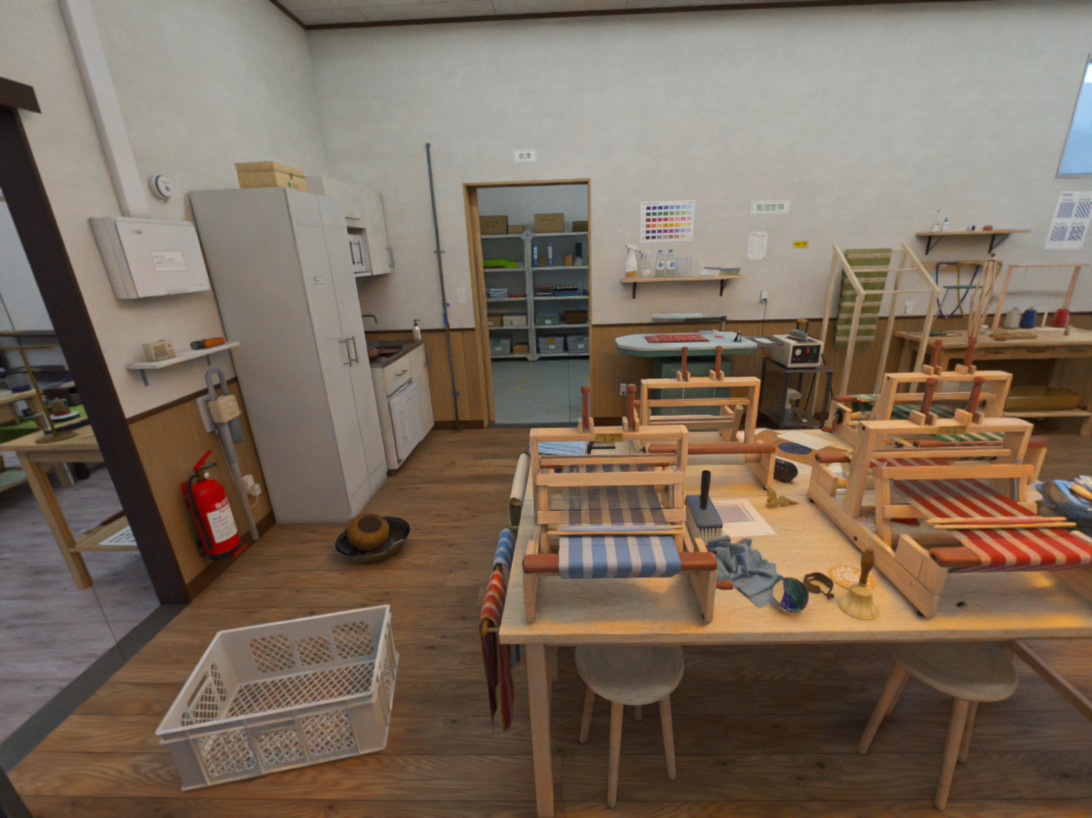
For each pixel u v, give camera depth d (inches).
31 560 101.46
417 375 151.58
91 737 62.67
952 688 46.78
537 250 252.37
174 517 84.79
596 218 145.85
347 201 121.89
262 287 94.19
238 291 94.54
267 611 84.68
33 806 54.63
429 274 152.46
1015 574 46.14
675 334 148.36
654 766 57.21
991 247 145.99
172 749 53.87
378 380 126.03
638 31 129.59
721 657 72.17
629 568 39.38
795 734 60.36
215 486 86.73
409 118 137.77
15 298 220.44
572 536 43.12
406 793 55.15
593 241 148.10
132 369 77.27
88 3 69.32
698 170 140.80
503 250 268.61
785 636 40.58
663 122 136.81
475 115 137.18
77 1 67.73
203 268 87.64
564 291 259.61
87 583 92.11
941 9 126.38
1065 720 60.65
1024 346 137.35
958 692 46.52
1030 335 137.36
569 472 51.82
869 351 157.86
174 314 85.78
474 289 154.21
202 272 87.38
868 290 145.11
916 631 40.13
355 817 52.88
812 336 156.59
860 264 142.88
